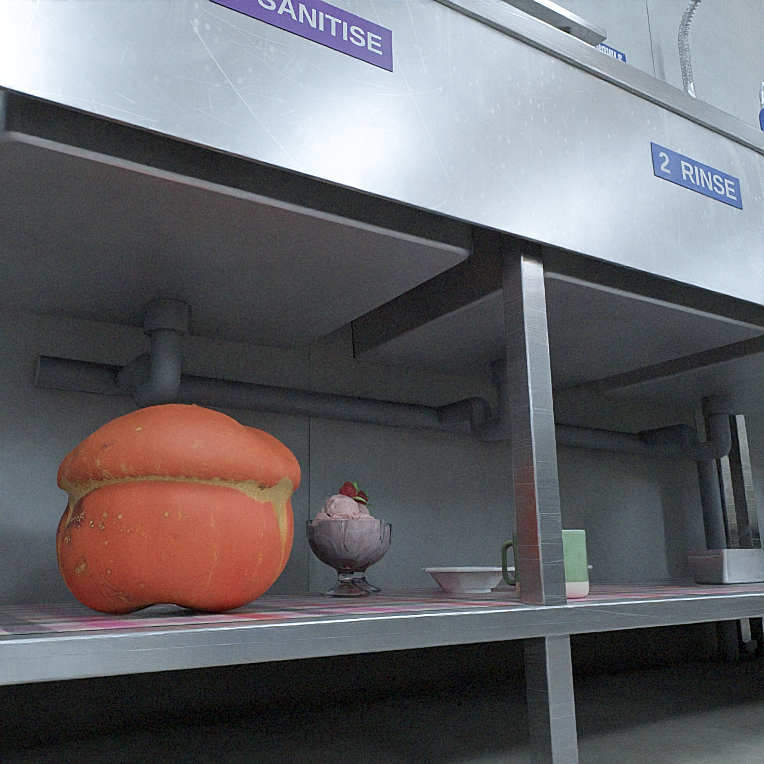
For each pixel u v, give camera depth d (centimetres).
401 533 152.4
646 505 194.4
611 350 130.0
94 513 70.2
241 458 71.6
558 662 77.9
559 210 88.9
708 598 92.7
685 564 197.9
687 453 171.5
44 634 55.1
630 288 103.2
